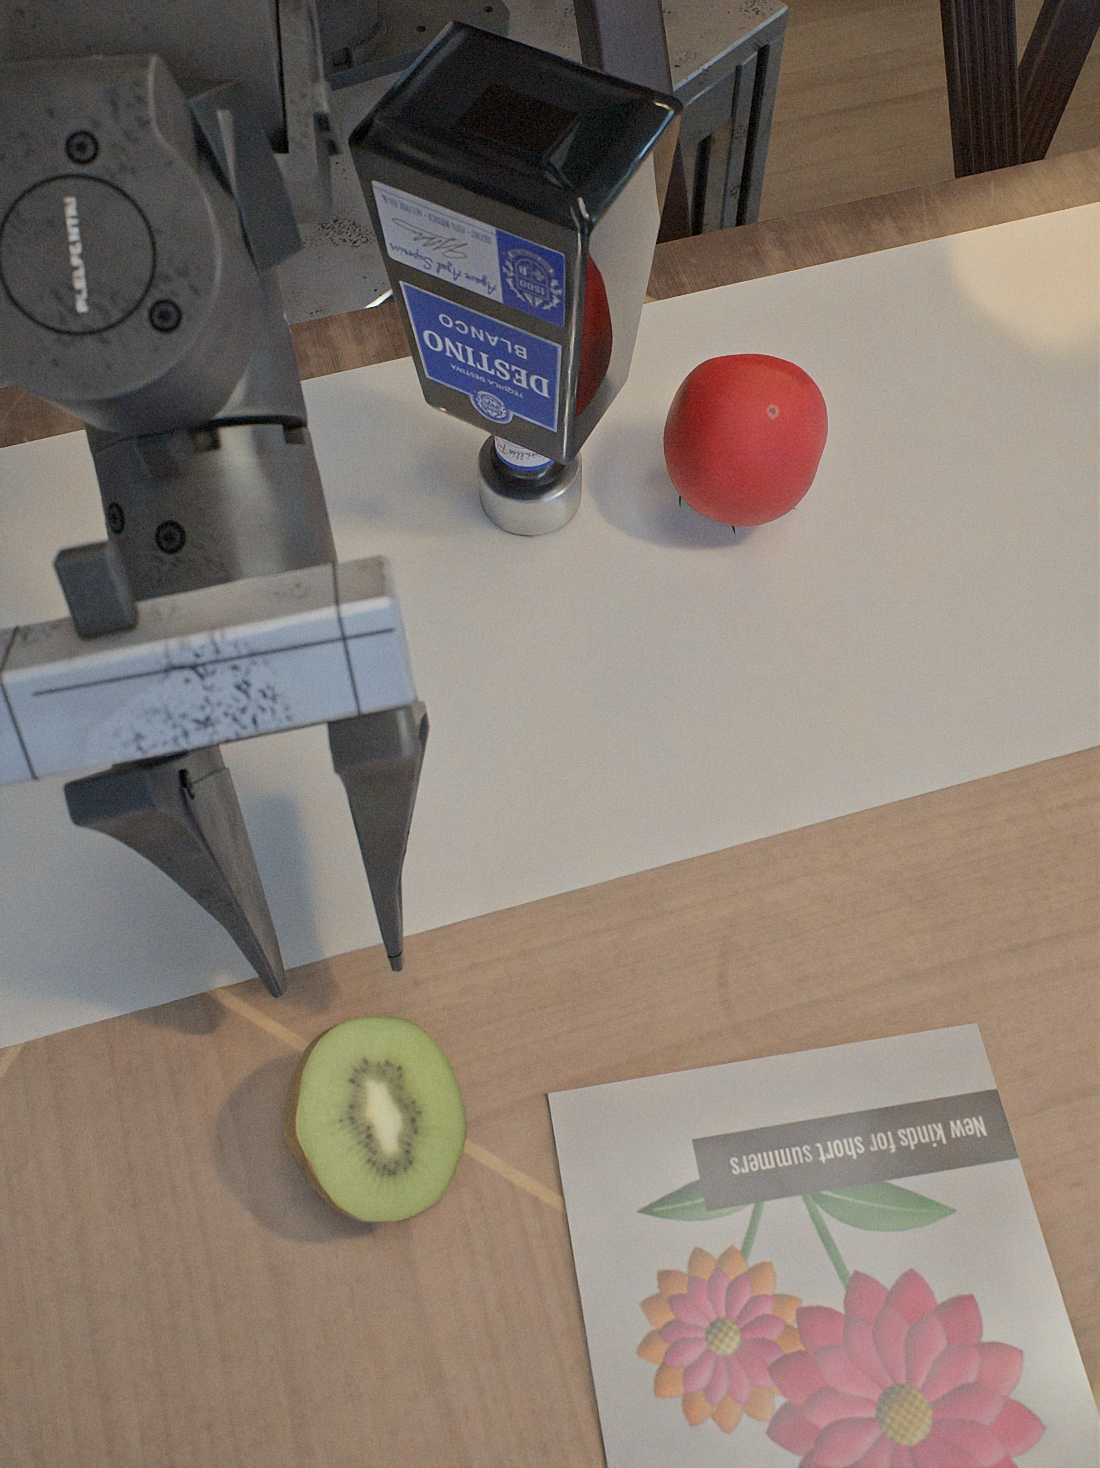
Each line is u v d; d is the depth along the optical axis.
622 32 0.597
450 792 0.505
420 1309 0.426
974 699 0.521
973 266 0.623
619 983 0.473
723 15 0.804
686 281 0.622
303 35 0.358
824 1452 0.404
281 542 0.361
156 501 0.354
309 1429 0.411
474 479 0.571
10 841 0.498
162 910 0.486
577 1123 0.449
